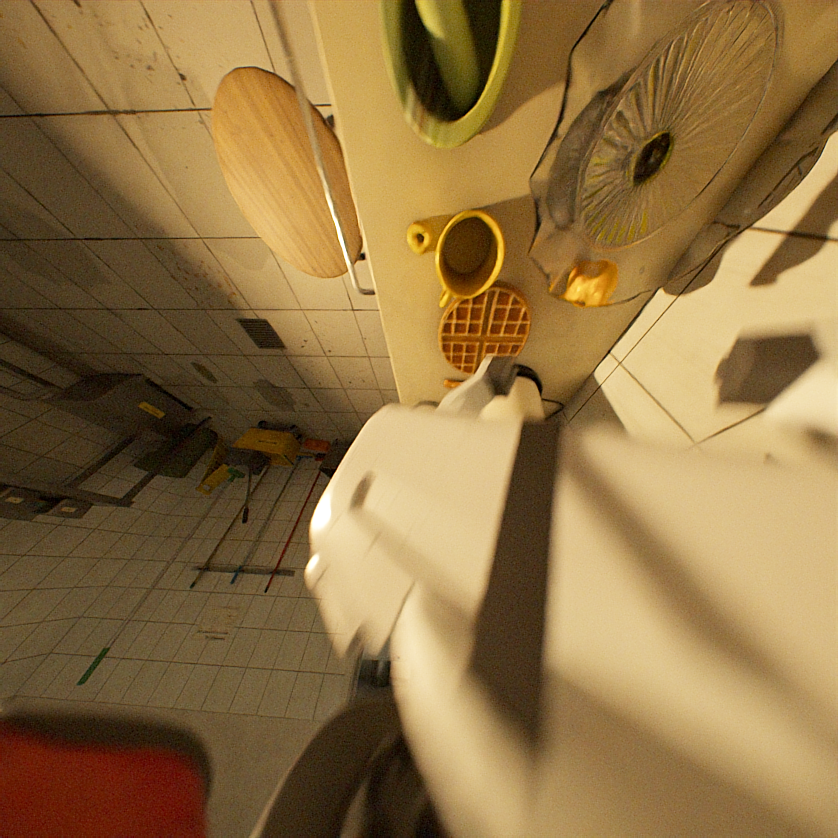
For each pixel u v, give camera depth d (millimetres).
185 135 655
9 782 64
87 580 1624
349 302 1048
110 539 1732
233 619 1576
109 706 1319
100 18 517
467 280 296
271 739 1232
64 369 1502
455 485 60
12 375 1322
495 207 261
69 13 514
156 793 76
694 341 279
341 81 197
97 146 680
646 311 347
